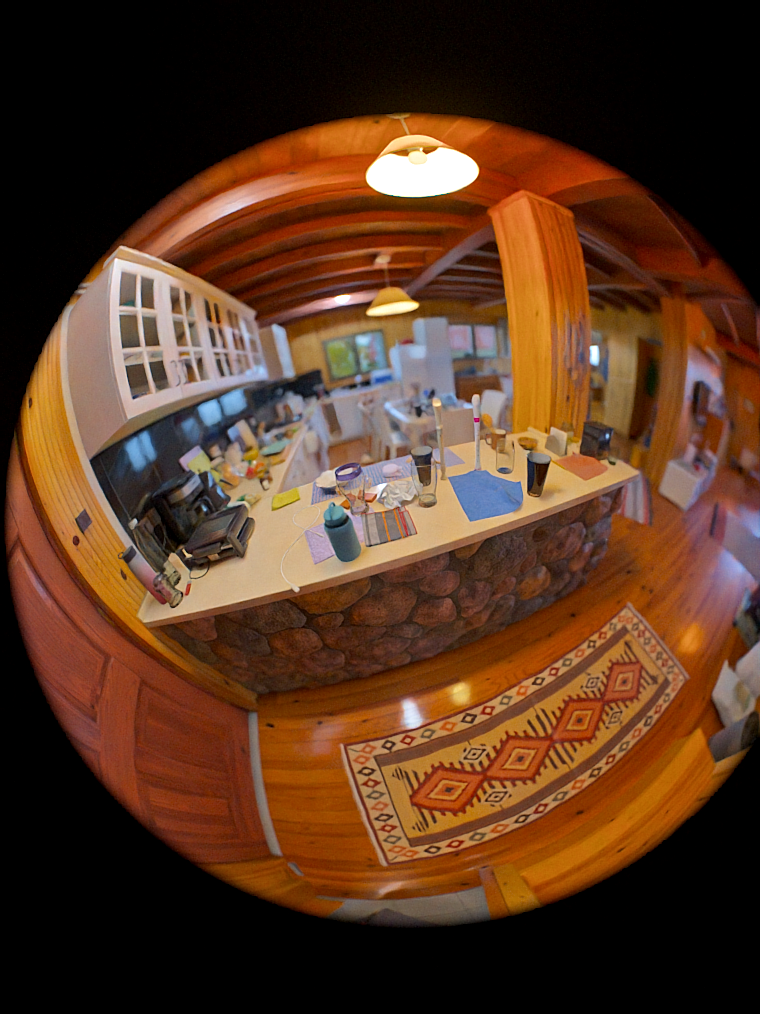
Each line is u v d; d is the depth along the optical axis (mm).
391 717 1009
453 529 749
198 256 496
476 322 4302
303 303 2342
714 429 1638
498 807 532
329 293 2363
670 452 1846
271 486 1245
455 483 959
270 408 2987
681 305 719
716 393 1425
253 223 483
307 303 2361
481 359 4896
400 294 1670
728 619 672
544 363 1025
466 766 749
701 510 1625
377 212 742
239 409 1963
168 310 441
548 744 738
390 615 878
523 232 566
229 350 1176
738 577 825
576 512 875
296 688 1126
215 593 645
